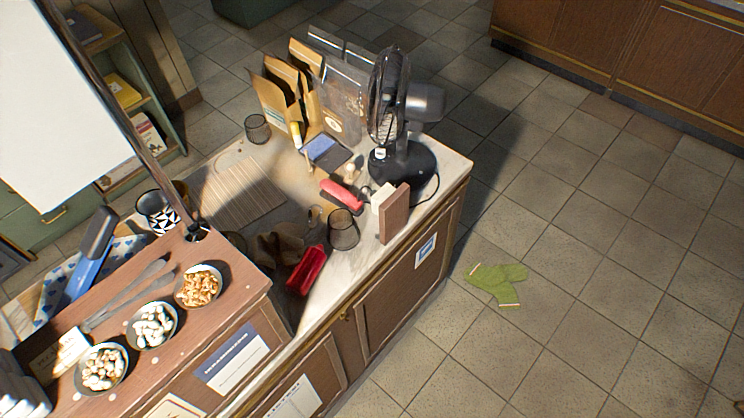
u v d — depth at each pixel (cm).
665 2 222.0
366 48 320.9
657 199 234.2
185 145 268.8
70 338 73.8
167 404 76.9
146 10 233.7
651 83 252.0
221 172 135.4
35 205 62.4
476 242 222.2
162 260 81.6
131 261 83.7
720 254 213.8
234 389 94.7
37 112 56.2
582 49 267.3
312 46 324.5
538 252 217.7
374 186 130.7
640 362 185.2
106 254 87.5
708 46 220.6
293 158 138.3
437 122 273.6
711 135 251.8
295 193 130.1
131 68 215.7
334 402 164.9
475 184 244.0
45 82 55.0
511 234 224.3
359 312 126.8
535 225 227.0
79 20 195.5
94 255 83.5
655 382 180.2
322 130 145.2
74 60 53.1
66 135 60.5
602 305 200.6
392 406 178.4
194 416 87.1
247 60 317.1
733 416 171.6
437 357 189.3
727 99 230.0
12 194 195.7
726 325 193.1
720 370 182.0
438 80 297.2
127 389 69.9
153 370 71.5
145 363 72.2
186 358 72.9
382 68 101.5
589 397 177.8
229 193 130.4
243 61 316.6
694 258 212.9
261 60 316.5
